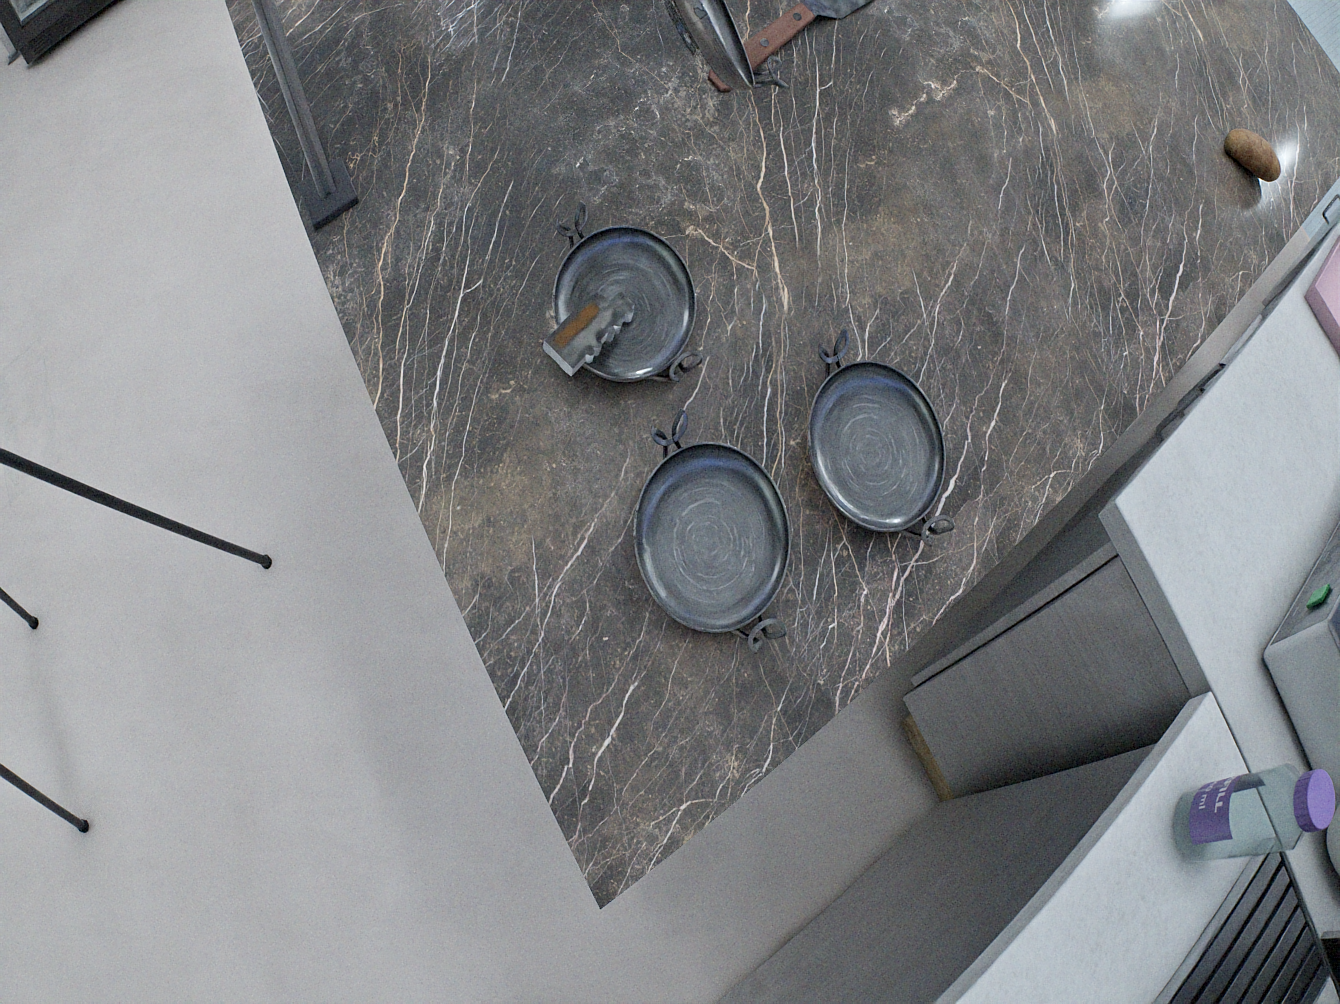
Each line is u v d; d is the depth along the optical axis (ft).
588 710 2.364
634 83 3.090
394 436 2.586
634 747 2.339
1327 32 8.376
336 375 5.700
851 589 2.517
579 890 4.765
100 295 5.821
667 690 2.395
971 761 4.292
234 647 5.064
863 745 5.120
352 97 3.014
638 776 2.315
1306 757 2.291
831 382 2.632
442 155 2.936
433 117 2.993
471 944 4.623
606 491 2.570
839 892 4.830
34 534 5.179
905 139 3.095
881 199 2.988
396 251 2.798
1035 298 2.905
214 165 6.246
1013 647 3.500
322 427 5.573
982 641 3.869
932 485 2.557
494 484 2.557
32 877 4.435
